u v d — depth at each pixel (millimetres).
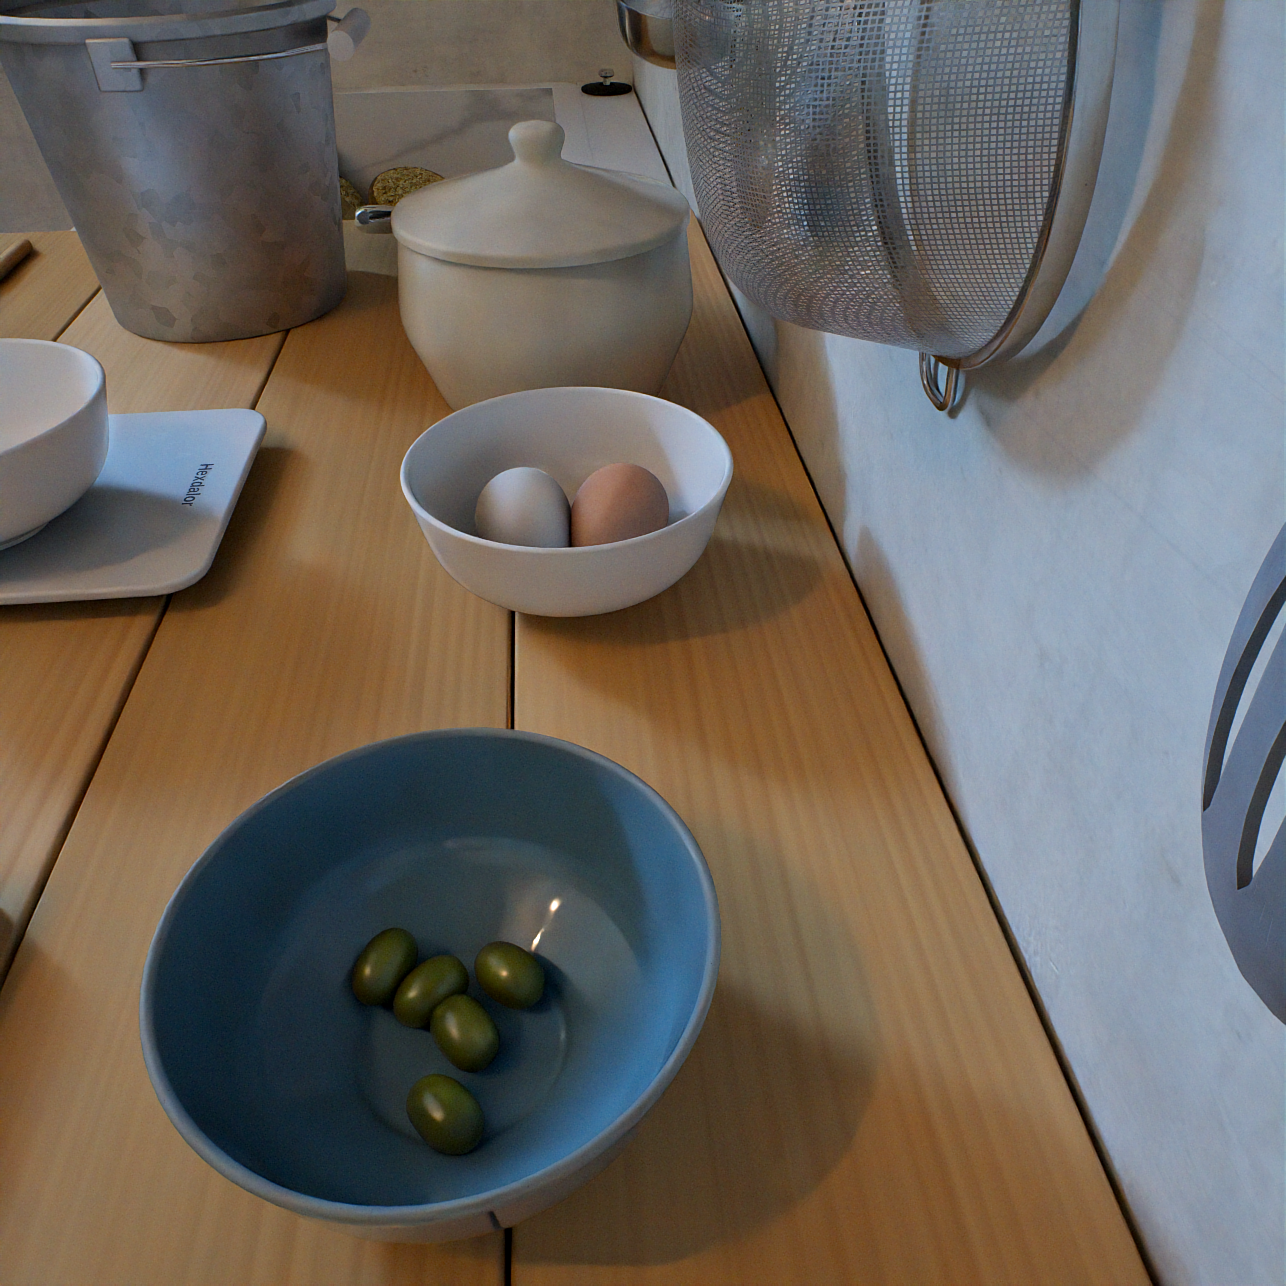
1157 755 240
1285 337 189
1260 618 134
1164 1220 249
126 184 614
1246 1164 216
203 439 544
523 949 300
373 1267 251
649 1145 273
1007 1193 263
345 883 310
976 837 355
